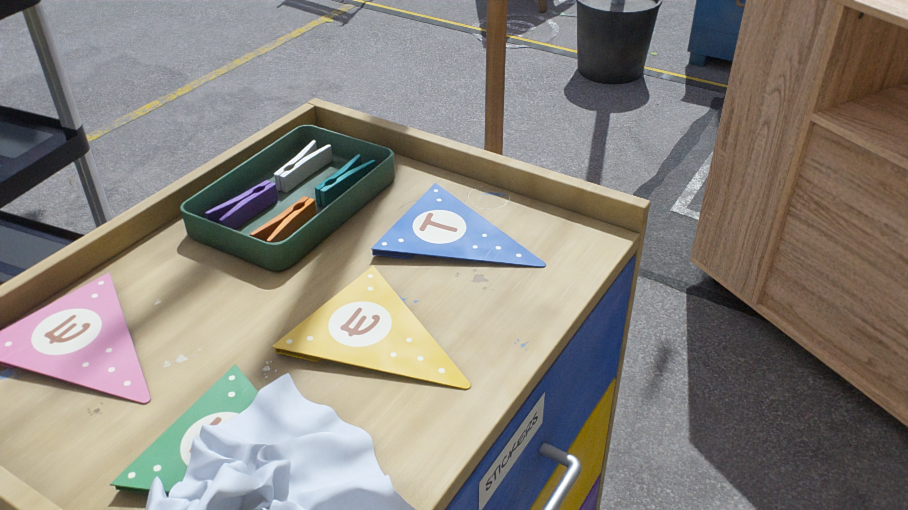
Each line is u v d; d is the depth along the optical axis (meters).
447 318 0.709
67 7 3.641
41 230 2.036
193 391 0.644
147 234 0.810
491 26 1.560
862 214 1.573
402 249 0.771
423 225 0.801
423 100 2.893
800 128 1.620
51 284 0.733
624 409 1.736
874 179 1.526
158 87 2.995
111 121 2.789
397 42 3.304
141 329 0.702
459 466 0.583
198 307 0.724
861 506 1.541
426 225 0.802
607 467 1.616
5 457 0.595
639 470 1.610
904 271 1.530
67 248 0.746
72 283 0.753
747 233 1.838
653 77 3.020
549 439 0.761
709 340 1.902
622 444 1.661
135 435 0.609
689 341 1.899
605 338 0.822
